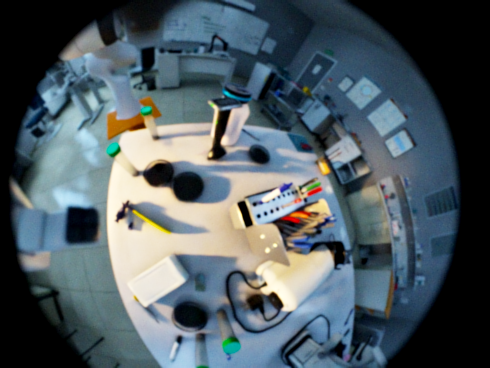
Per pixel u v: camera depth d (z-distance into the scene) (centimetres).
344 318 26.5
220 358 13.3
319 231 14.9
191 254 23.7
